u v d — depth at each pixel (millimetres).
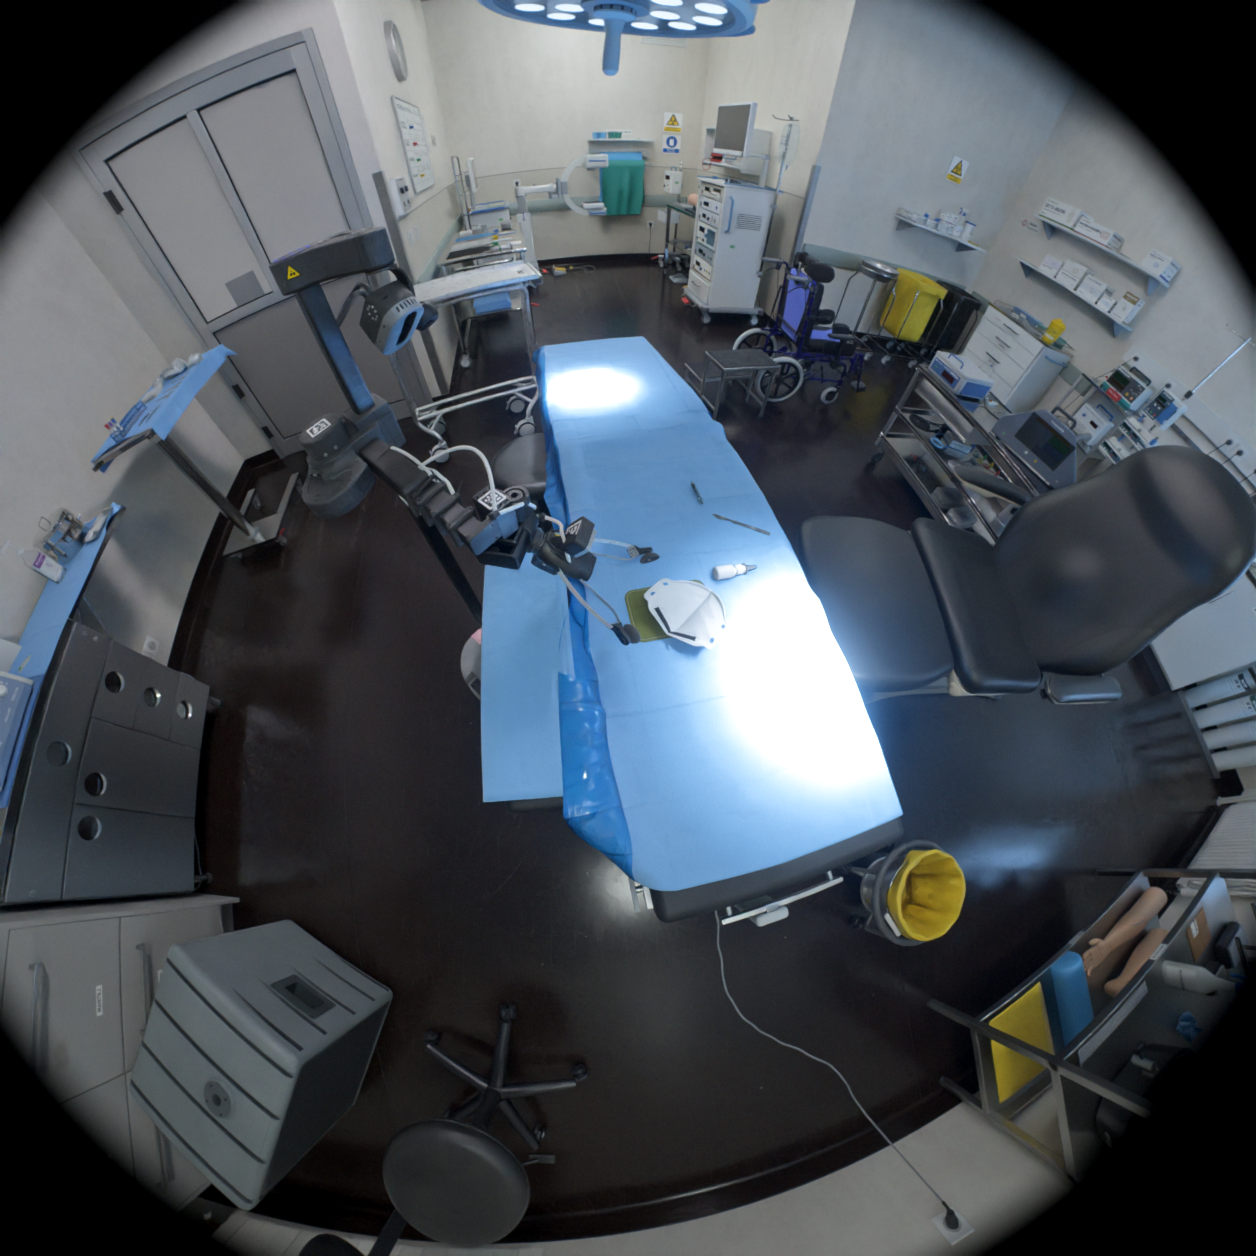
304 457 2242
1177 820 1011
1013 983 869
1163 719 1297
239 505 2073
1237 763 933
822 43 983
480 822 1296
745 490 978
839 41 900
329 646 1599
